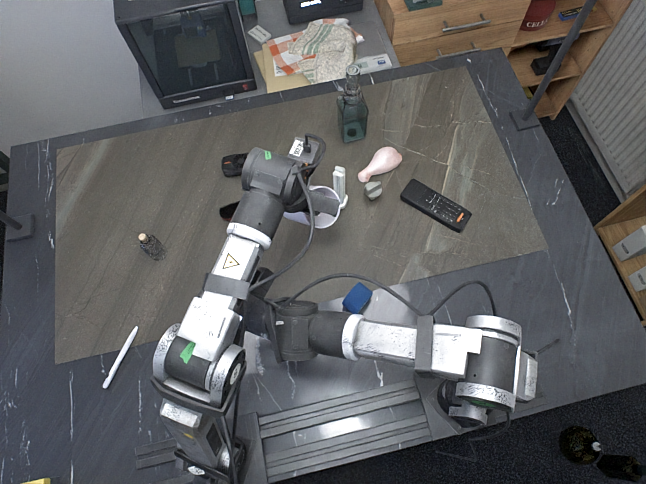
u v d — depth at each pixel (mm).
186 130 1199
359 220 1085
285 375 951
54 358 974
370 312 1000
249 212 558
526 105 1211
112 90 1818
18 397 944
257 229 554
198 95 1392
